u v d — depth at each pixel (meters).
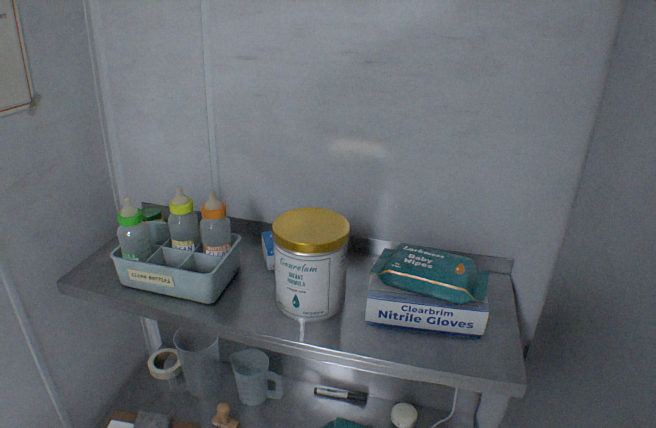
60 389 0.931
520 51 0.708
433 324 0.713
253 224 0.995
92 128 0.947
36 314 0.849
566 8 0.661
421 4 0.721
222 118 0.911
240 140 0.921
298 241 0.684
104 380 1.084
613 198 0.578
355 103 0.824
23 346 0.822
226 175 0.966
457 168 0.823
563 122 0.736
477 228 0.862
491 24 0.704
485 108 0.764
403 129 0.821
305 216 0.760
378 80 0.795
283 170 0.924
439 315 0.703
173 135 0.961
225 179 0.971
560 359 0.688
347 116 0.839
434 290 0.693
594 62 0.682
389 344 0.699
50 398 0.903
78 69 0.878
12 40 0.713
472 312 0.690
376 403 1.080
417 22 0.735
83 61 0.888
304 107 0.854
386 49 0.768
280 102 0.863
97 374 1.055
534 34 0.691
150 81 0.920
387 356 0.674
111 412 1.017
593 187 0.661
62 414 0.940
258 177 0.947
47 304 0.876
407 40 0.752
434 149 0.820
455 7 0.708
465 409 1.040
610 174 0.599
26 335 0.826
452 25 0.721
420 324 0.718
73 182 0.914
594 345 0.565
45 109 0.812
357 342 0.702
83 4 0.858
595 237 0.625
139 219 0.771
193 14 0.832
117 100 0.963
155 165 1.008
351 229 0.939
